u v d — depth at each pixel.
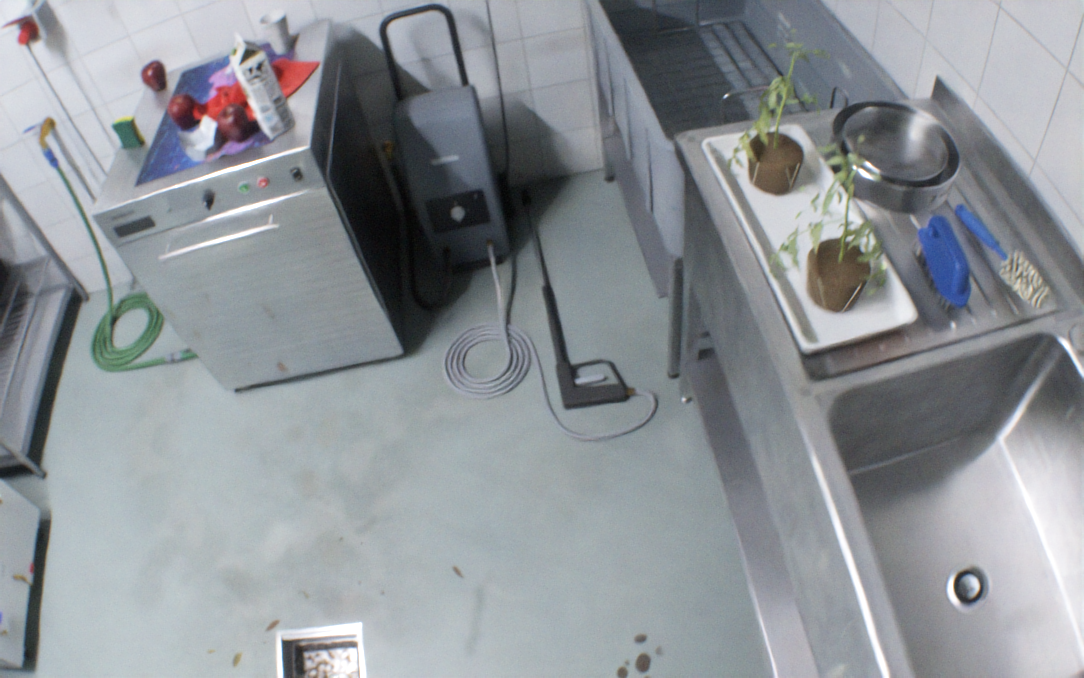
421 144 2.042
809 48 1.777
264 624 1.719
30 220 2.278
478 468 1.945
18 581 1.692
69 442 2.171
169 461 2.077
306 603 1.749
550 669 1.580
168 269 1.707
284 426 2.108
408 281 2.402
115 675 1.634
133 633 1.717
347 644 1.736
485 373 2.134
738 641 1.555
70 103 1.966
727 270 1.141
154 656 1.671
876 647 0.714
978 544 1.015
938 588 0.987
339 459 2.015
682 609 1.628
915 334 0.975
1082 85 0.838
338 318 1.964
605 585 1.696
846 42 1.563
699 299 1.423
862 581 0.766
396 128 2.020
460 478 1.933
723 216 1.159
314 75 1.710
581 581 1.711
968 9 1.088
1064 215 0.969
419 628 1.681
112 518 1.965
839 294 0.967
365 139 2.153
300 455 2.038
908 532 1.057
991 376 1.000
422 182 2.093
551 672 1.575
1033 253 1.023
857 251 0.985
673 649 1.569
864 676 0.766
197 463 2.061
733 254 1.105
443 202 2.136
